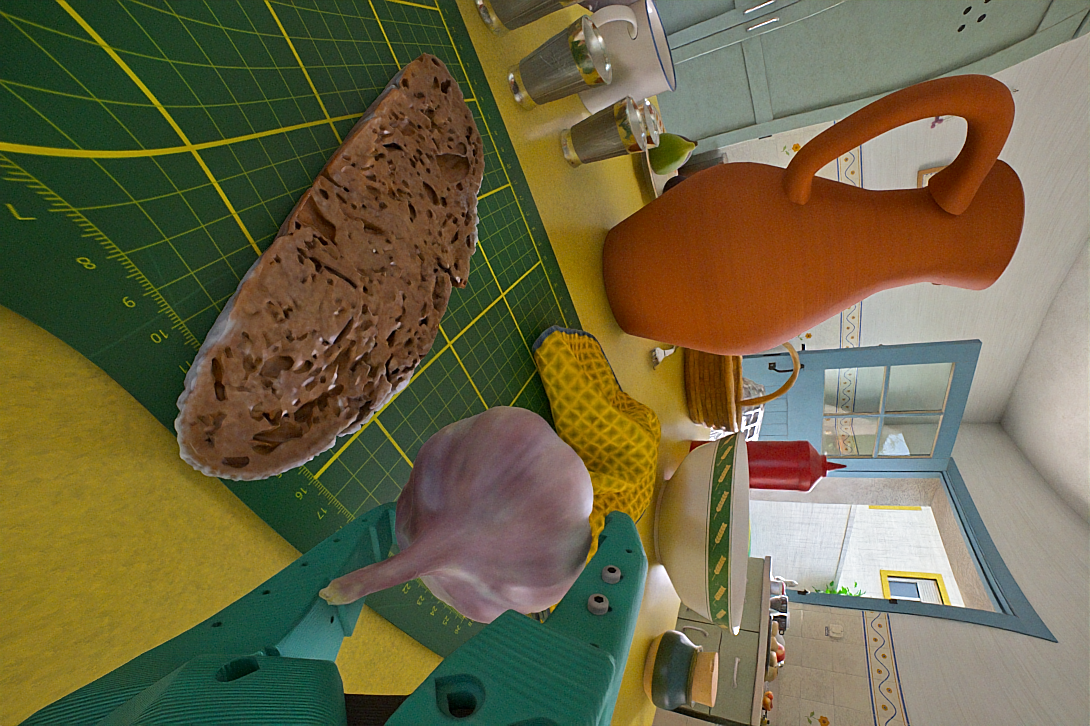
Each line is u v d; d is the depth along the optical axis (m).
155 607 0.074
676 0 1.281
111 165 0.069
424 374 0.154
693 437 0.639
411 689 0.138
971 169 0.183
